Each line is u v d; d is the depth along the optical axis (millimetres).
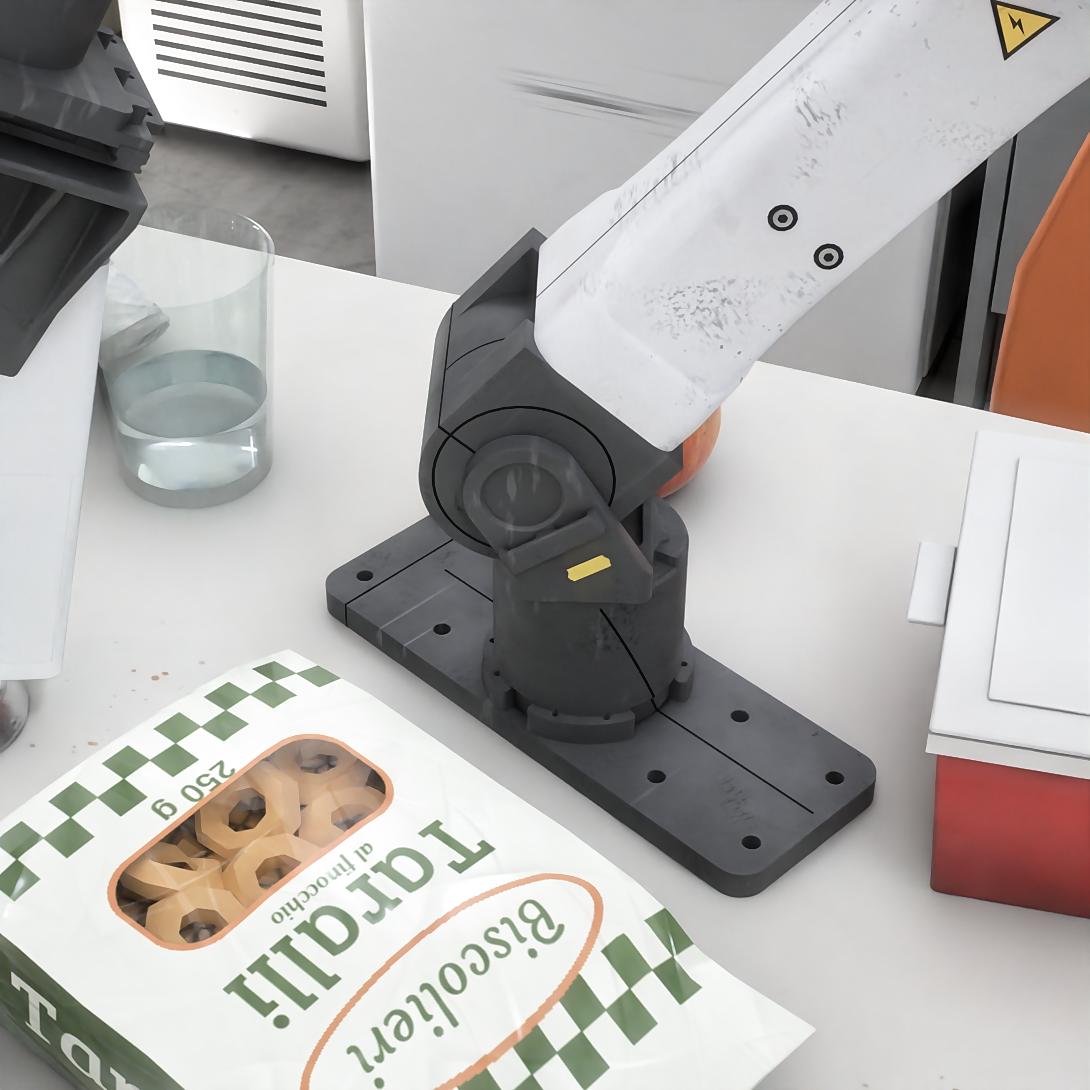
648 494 664
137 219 614
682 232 619
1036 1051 643
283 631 784
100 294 657
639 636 707
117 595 798
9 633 720
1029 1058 641
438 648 762
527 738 731
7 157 589
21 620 719
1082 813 652
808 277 627
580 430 650
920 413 888
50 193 603
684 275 626
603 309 630
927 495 847
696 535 827
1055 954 671
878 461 863
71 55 591
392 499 843
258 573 808
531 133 2073
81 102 584
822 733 730
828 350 2092
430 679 760
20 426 675
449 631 772
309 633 783
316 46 2435
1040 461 736
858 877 695
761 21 1920
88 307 658
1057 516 713
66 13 577
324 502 841
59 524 701
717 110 629
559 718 722
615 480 661
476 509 660
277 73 2475
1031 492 723
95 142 609
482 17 2020
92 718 749
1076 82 586
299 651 776
